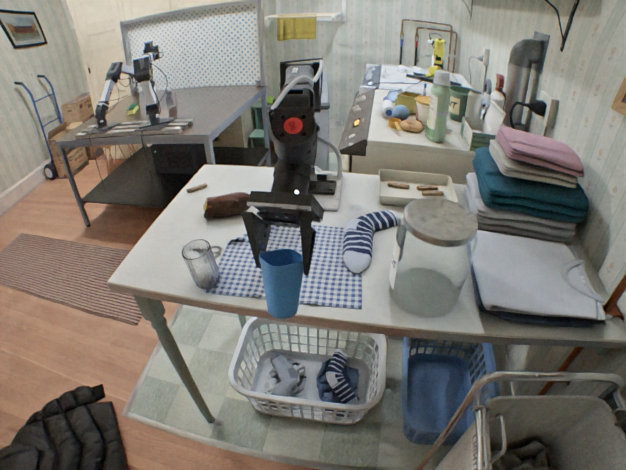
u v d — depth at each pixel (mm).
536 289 731
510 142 858
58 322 1806
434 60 2008
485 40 1978
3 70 2620
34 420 1285
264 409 1469
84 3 2514
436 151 1244
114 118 2321
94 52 2811
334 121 3404
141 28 2506
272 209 526
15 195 2941
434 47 1939
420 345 1597
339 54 3021
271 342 1646
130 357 1659
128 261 897
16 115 2813
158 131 1941
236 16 2377
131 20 2418
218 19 2403
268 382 1513
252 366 1547
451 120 1466
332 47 2991
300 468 1260
